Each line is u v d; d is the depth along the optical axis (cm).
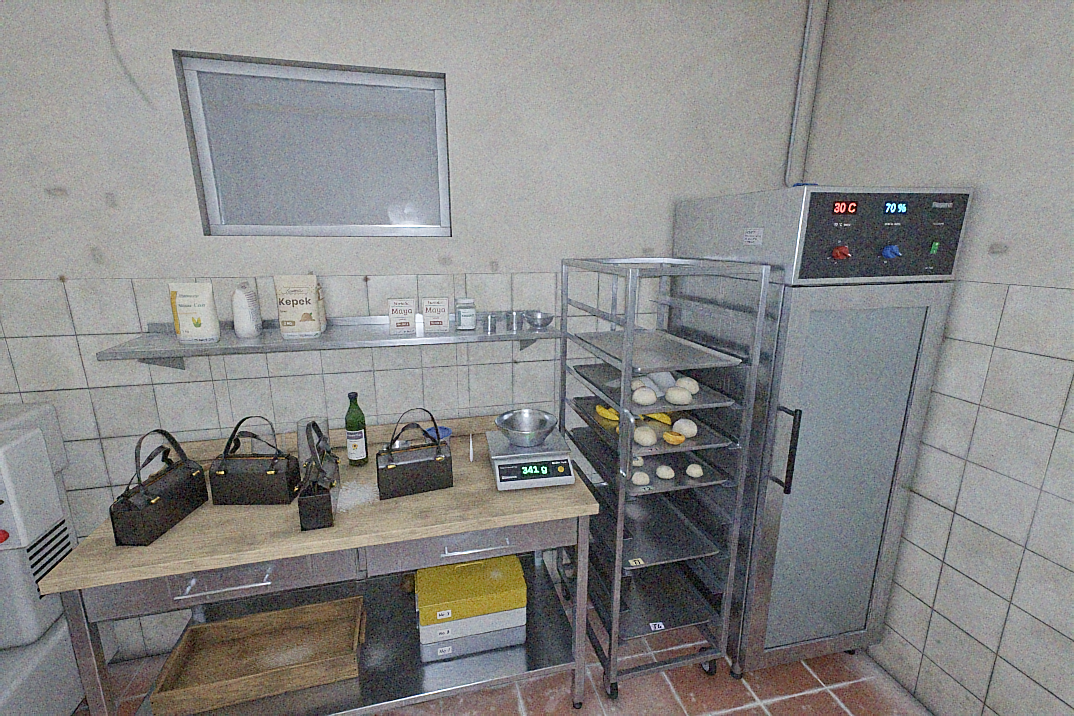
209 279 182.7
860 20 198.9
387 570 154.1
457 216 197.9
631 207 214.0
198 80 174.3
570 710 186.1
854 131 203.3
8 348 173.9
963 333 167.8
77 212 169.2
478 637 182.4
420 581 186.3
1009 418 156.8
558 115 197.8
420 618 175.3
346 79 183.8
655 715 184.5
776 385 163.0
